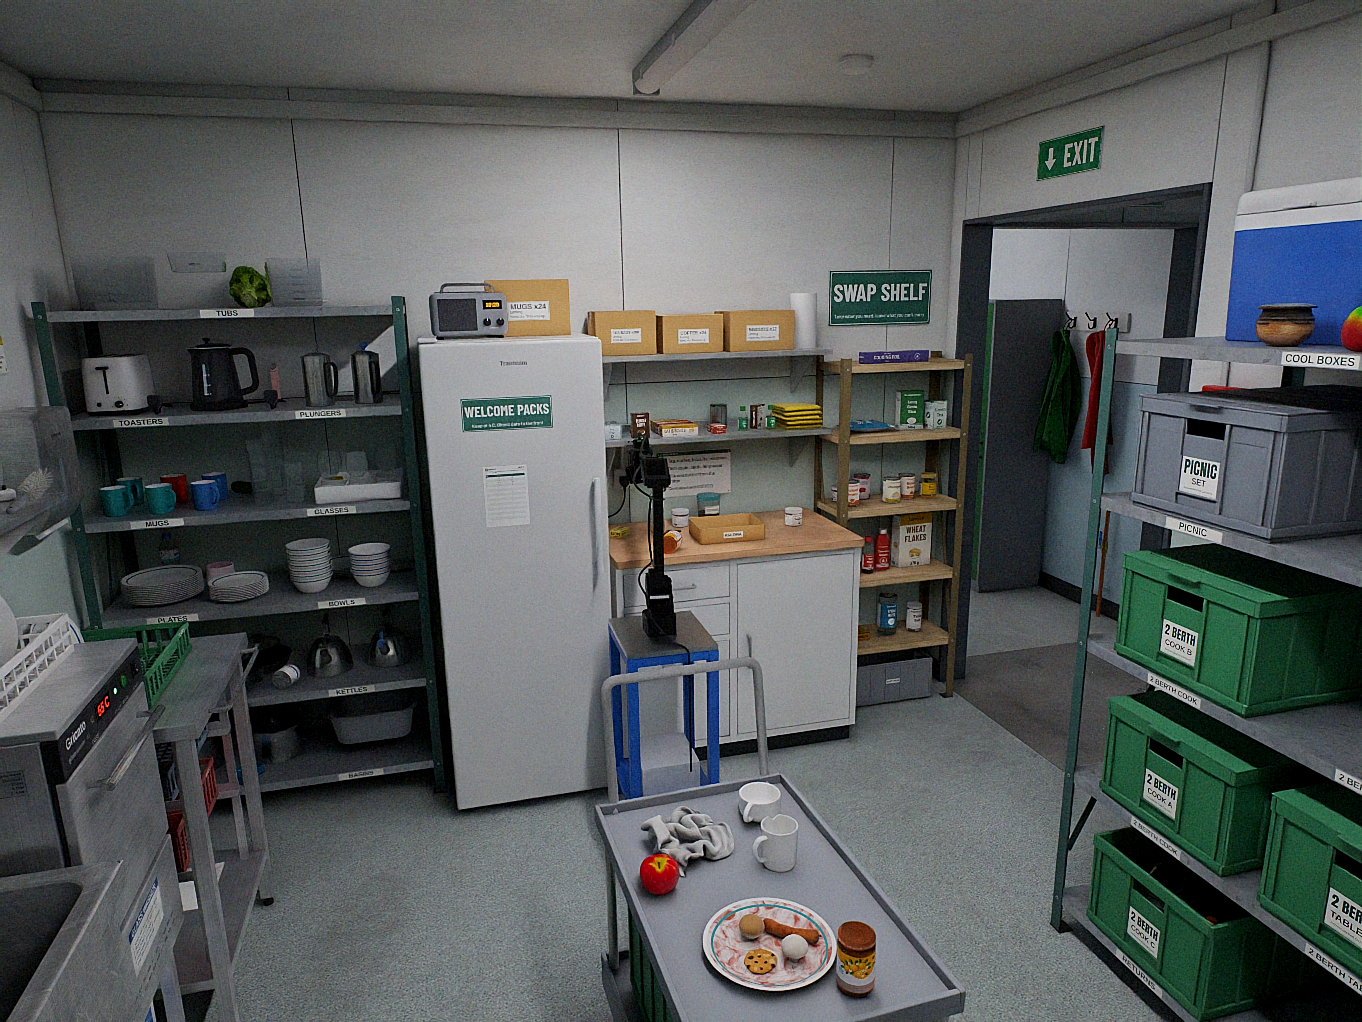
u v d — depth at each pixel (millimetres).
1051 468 5580
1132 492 2231
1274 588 1982
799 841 2067
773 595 3531
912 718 4001
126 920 1797
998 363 5326
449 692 3159
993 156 3652
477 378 2942
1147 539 4757
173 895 2077
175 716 2128
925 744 3768
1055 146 3287
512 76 3095
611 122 3479
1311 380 2407
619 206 3587
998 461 5478
